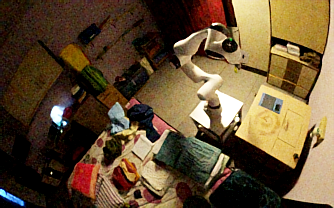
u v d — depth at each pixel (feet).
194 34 2.159
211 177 2.422
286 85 3.914
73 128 5.192
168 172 2.953
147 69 8.681
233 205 1.447
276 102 2.558
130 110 4.638
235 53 1.541
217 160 2.566
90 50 6.644
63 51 4.241
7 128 3.400
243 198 1.424
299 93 3.515
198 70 3.071
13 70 3.201
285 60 3.271
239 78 5.696
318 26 1.396
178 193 2.615
